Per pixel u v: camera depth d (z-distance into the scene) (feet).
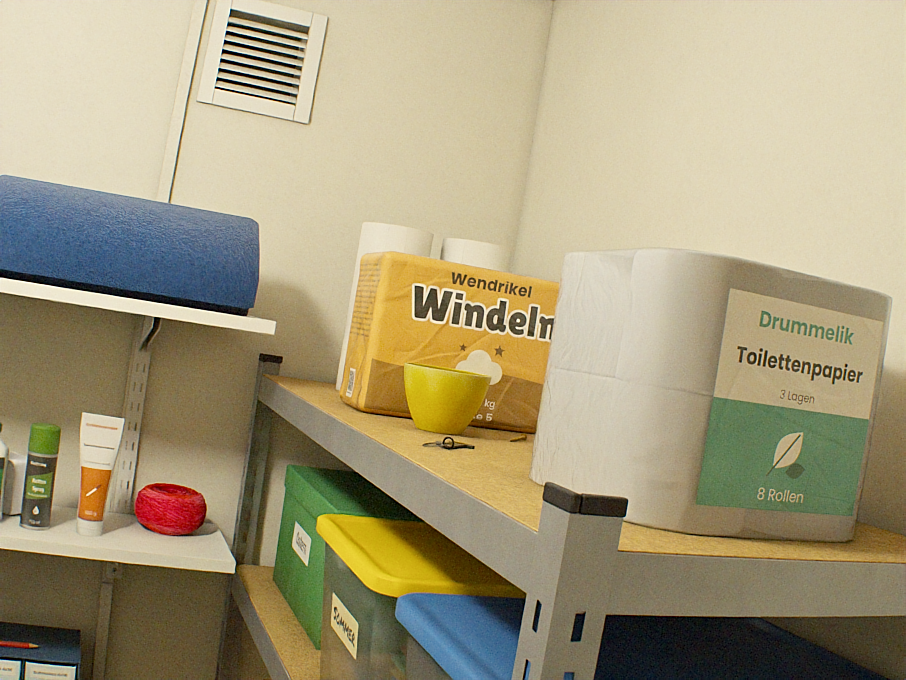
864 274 3.073
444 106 5.589
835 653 2.906
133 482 5.084
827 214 3.284
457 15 5.588
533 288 4.093
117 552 4.314
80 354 4.959
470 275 3.992
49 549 4.204
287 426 5.365
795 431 2.251
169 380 5.129
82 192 4.265
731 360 2.174
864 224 3.102
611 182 4.802
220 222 4.428
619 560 1.874
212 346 5.201
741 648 2.740
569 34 5.515
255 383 5.292
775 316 2.213
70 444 4.959
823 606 2.070
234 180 5.197
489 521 2.171
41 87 4.813
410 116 5.522
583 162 5.121
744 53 3.875
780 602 2.024
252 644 5.348
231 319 4.323
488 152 5.697
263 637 4.193
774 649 2.768
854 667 2.622
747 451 2.204
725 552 2.005
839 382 2.293
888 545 2.395
